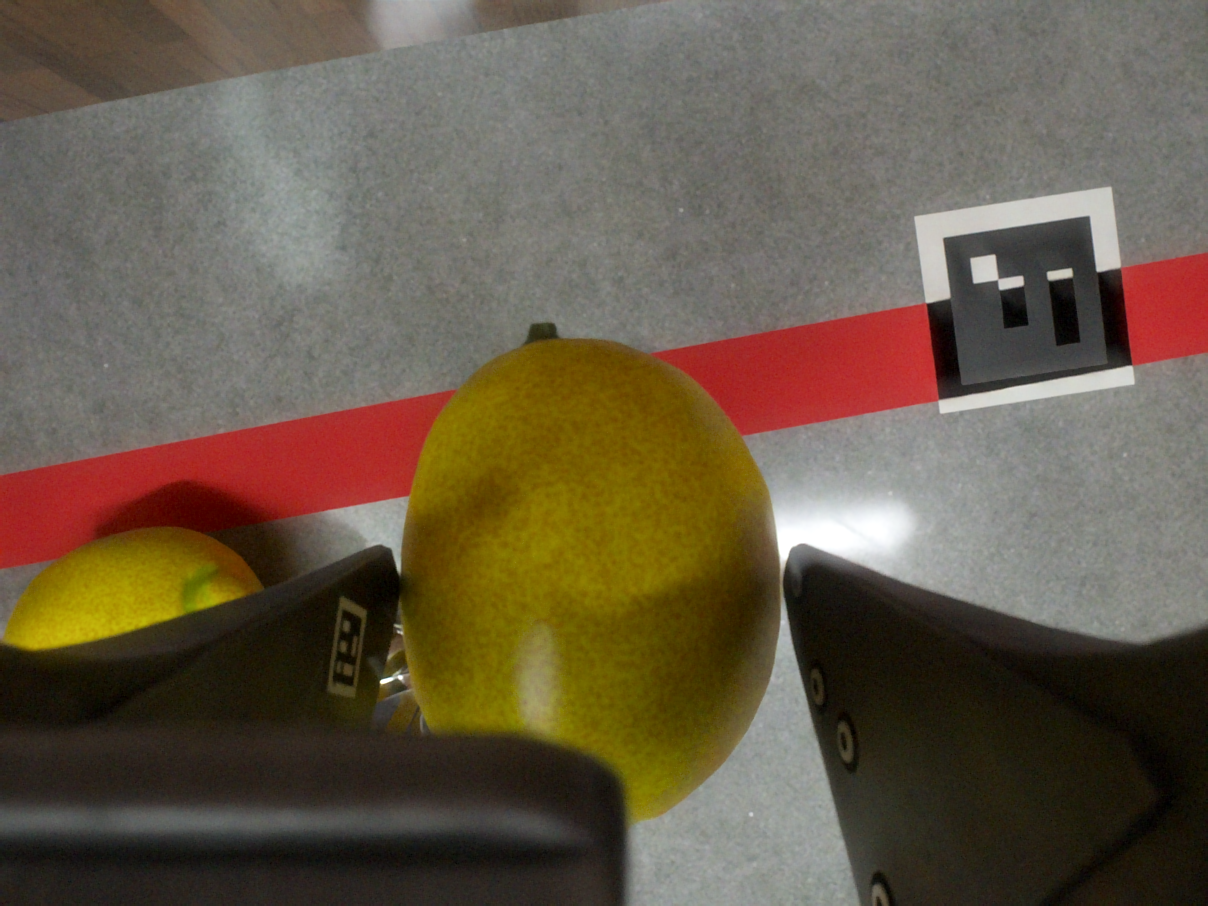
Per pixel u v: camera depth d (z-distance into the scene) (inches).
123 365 11.88
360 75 11.49
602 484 5.24
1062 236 11.34
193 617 3.63
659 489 5.30
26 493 12.05
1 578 12.16
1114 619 11.70
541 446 5.34
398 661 11.83
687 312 11.58
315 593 4.23
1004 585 11.71
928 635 3.55
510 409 5.55
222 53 10.79
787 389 11.61
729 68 11.33
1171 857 2.19
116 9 9.32
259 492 11.94
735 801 12.05
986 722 3.08
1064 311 11.41
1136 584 11.65
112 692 2.60
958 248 11.40
